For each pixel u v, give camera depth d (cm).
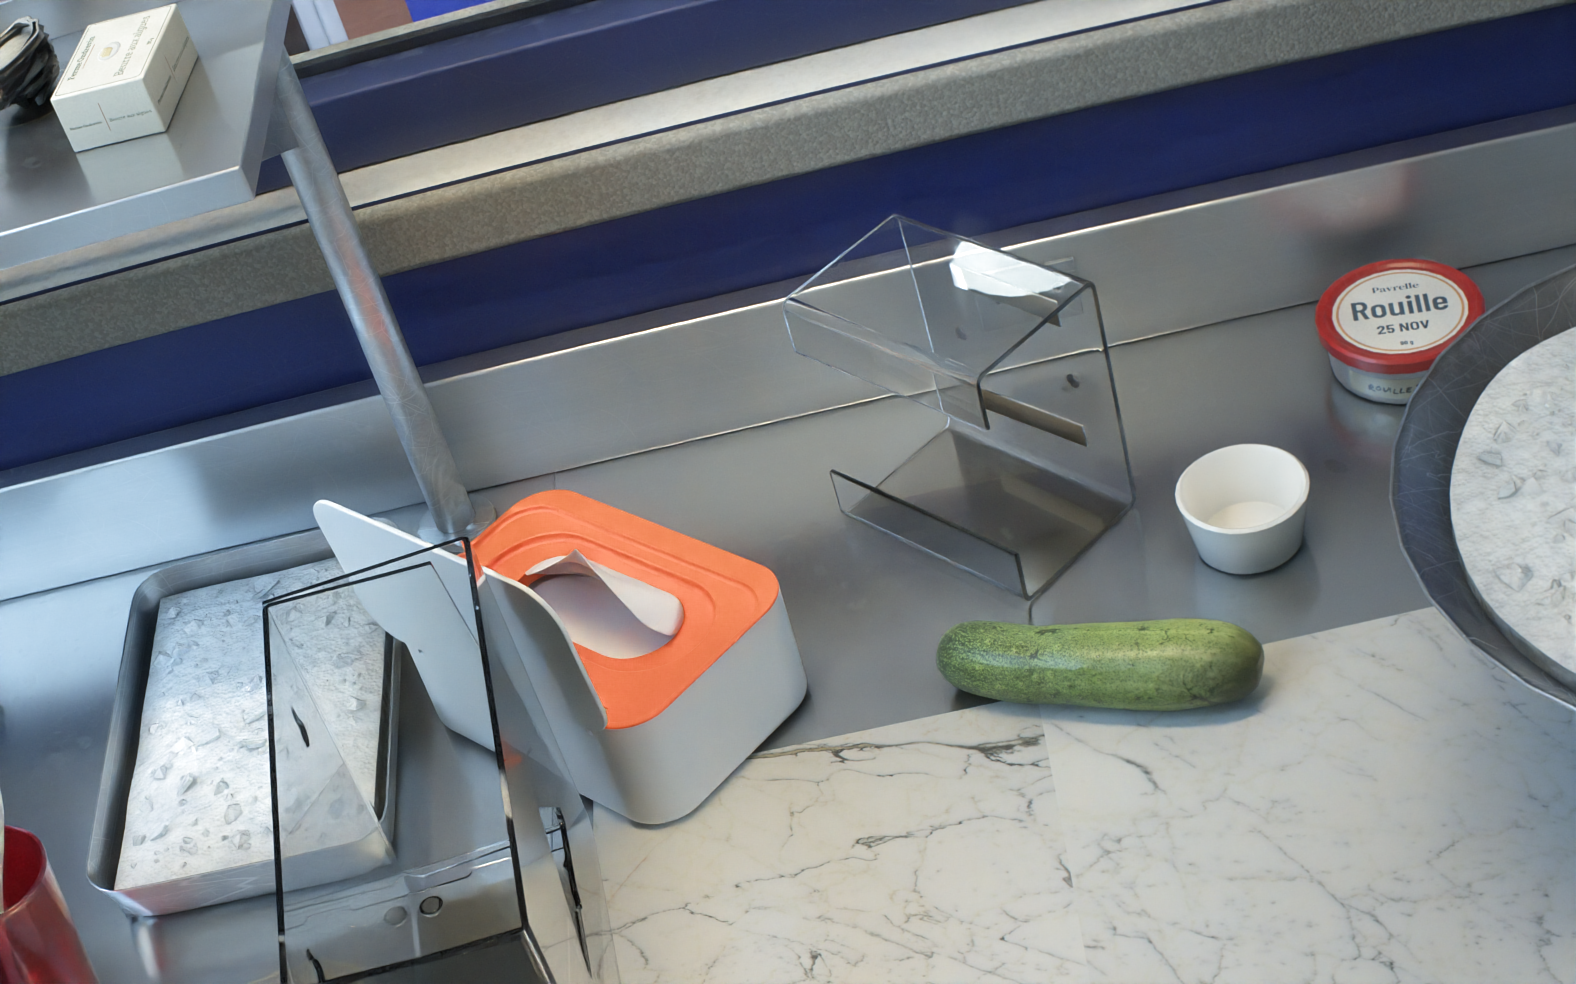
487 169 142.9
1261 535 124.4
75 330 149.8
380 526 124.8
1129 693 120.3
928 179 141.0
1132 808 118.1
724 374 147.8
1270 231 138.6
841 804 125.0
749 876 123.5
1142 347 143.8
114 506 157.0
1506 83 133.5
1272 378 137.9
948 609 133.0
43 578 161.2
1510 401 107.1
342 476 154.4
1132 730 121.8
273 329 150.7
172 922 134.9
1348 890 109.8
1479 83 133.7
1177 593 127.9
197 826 136.3
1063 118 137.7
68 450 157.5
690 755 126.0
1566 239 137.1
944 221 142.8
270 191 149.4
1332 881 110.5
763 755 129.4
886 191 141.8
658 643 130.2
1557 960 102.6
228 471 154.7
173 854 135.1
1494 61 132.7
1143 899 113.8
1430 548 102.4
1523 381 107.7
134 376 153.5
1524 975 102.7
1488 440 106.0
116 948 134.8
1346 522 127.4
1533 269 137.0
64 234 118.9
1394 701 117.1
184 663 147.4
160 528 157.9
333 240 138.4
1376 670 118.9
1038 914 115.4
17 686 155.4
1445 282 133.7
